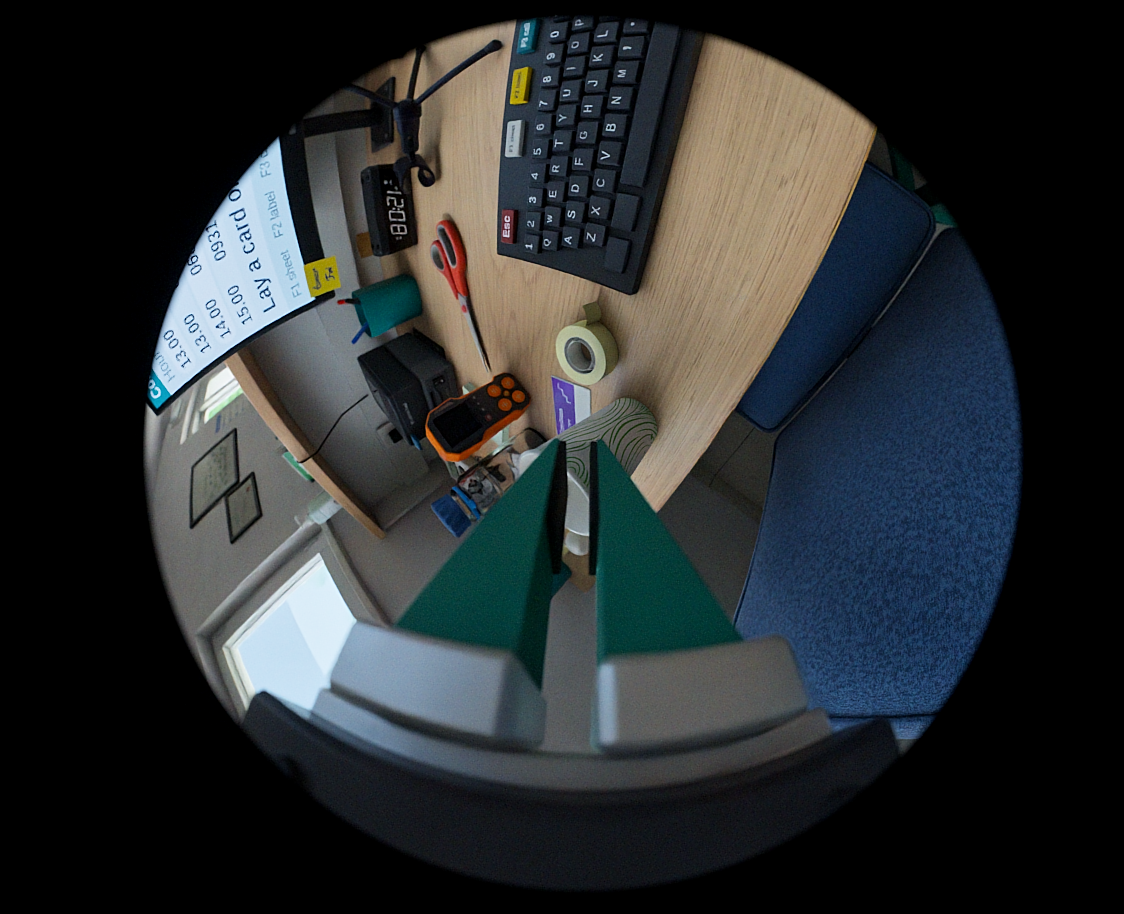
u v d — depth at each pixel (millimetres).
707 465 1140
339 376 489
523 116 110
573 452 185
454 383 465
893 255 163
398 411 399
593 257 170
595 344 213
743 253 123
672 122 83
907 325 148
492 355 349
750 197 99
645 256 156
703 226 126
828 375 324
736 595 824
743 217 109
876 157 196
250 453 797
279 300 208
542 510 55
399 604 657
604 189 128
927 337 117
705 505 1042
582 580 689
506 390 330
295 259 195
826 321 274
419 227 279
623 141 103
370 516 709
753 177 90
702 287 152
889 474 134
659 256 156
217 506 598
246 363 243
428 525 828
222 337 157
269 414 312
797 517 230
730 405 189
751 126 69
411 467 817
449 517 297
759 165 83
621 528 51
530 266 224
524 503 57
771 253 113
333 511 675
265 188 101
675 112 77
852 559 133
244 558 547
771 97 50
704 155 95
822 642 111
